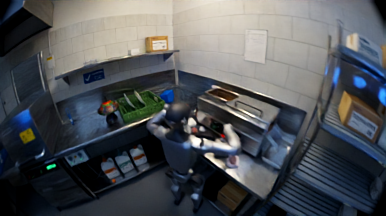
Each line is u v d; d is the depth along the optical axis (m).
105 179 1.301
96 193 1.208
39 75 0.746
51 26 0.655
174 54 2.002
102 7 1.047
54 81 0.970
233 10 1.010
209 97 1.111
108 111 1.089
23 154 0.377
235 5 0.969
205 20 1.312
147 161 1.670
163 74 2.014
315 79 0.679
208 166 1.552
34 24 0.444
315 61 0.637
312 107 0.752
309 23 0.555
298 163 0.528
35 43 0.580
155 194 1.372
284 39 0.777
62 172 0.751
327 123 0.382
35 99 0.596
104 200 1.151
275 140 0.795
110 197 1.216
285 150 0.841
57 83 1.010
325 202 0.489
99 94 1.459
